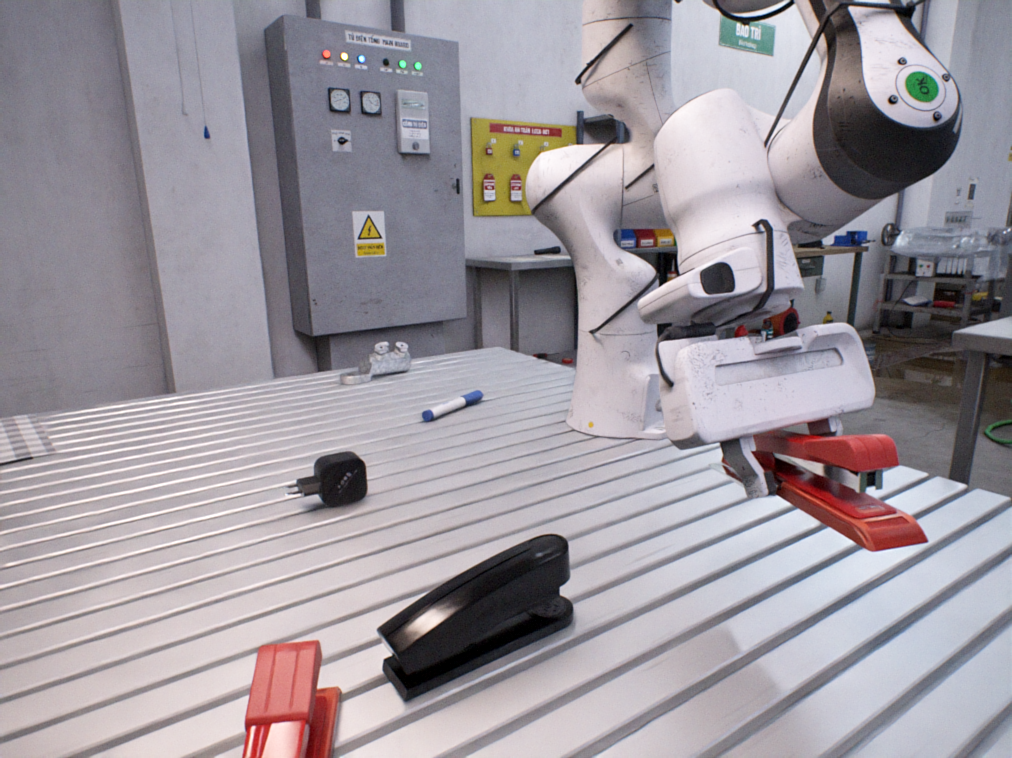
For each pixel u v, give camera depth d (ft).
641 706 1.338
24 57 7.600
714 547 1.964
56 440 3.000
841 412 1.708
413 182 9.762
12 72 7.565
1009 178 24.642
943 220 20.328
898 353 17.119
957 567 1.836
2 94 7.552
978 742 1.276
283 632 1.592
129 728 1.299
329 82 8.779
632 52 2.521
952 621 1.597
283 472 2.606
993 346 4.799
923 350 17.411
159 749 1.247
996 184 24.066
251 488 2.439
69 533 2.116
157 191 7.932
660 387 1.598
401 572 1.852
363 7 9.707
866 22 1.480
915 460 9.826
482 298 11.945
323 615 1.658
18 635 1.595
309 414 3.338
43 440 2.988
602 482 2.471
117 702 1.399
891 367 15.561
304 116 8.679
